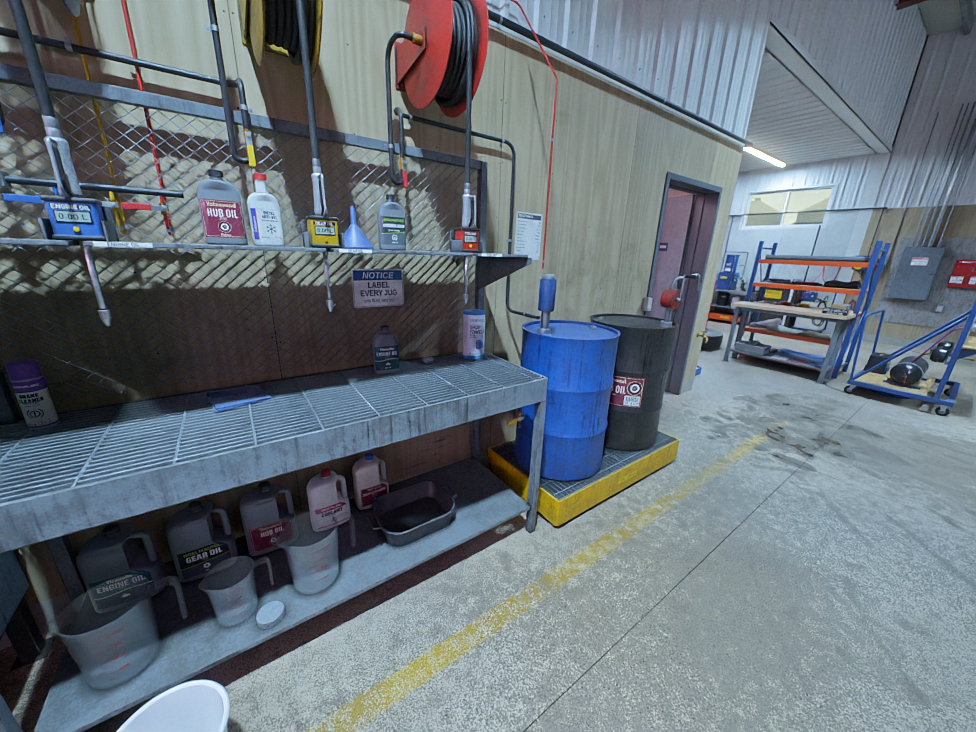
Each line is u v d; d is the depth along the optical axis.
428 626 1.482
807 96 4.690
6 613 1.155
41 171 1.103
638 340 2.263
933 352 3.863
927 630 1.528
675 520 2.133
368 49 1.515
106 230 0.898
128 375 1.344
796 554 1.912
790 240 8.176
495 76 1.870
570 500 2.016
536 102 2.051
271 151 1.417
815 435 3.250
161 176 1.209
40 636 1.335
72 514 0.862
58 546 1.287
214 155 1.324
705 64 2.867
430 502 1.943
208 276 1.406
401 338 1.949
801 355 5.499
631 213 2.795
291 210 1.448
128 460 0.983
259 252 1.481
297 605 1.362
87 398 1.296
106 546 1.253
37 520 0.829
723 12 2.838
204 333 1.389
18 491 0.839
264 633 1.259
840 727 1.197
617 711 1.224
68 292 1.202
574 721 1.194
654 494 2.363
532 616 1.538
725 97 3.157
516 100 1.975
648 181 2.813
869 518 2.202
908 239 6.740
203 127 1.287
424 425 1.392
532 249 2.312
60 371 1.190
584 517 2.133
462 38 1.346
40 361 1.205
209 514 1.482
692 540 1.985
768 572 1.795
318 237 1.192
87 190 1.167
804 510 2.256
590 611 1.568
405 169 1.585
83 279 1.214
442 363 1.925
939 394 3.736
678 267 3.834
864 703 1.265
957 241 6.285
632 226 2.843
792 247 8.165
